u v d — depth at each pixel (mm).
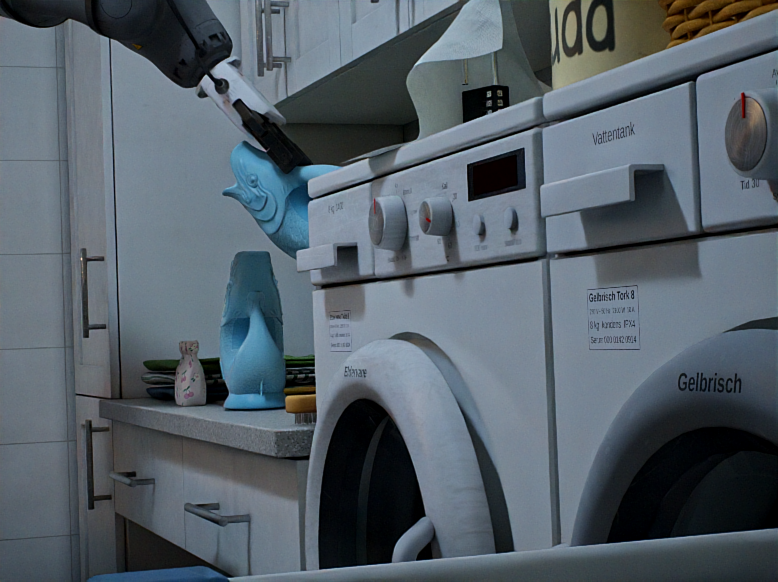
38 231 3269
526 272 1196
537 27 2130
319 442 1556
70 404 3278
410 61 2360
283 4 2644
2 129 3251
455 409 1295
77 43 3176
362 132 3044
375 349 1412
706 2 1037
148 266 2887
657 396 918
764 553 459
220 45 2025
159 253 2895
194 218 2921
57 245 3281
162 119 2907
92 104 3018
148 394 2878
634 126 1023
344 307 1620
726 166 920
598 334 1086
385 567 423
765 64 879
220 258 2935
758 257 898
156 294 2890
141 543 2838
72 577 3265
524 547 1212
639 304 1031
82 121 3140
